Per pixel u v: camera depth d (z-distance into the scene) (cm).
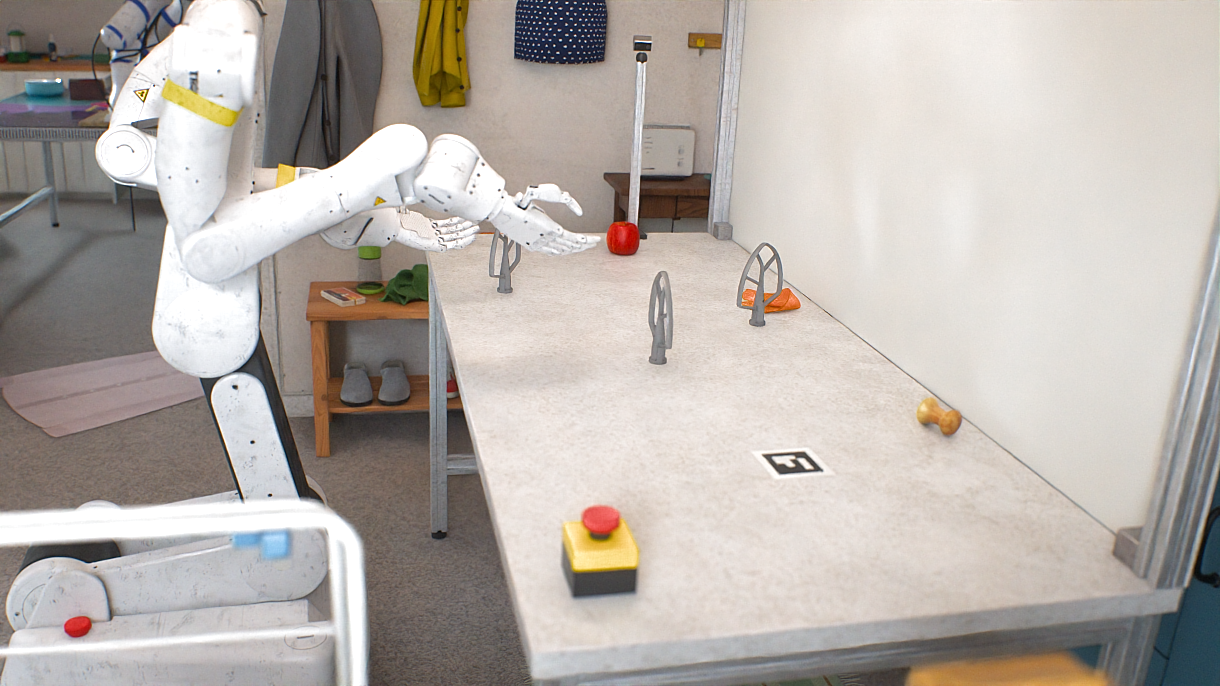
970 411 163.3
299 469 186.3
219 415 173.0
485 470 140.4
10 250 513.9
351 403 318.4
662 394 168.2
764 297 216.9
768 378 177.0
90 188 617.1
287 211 153.3
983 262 158.6
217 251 150.0
